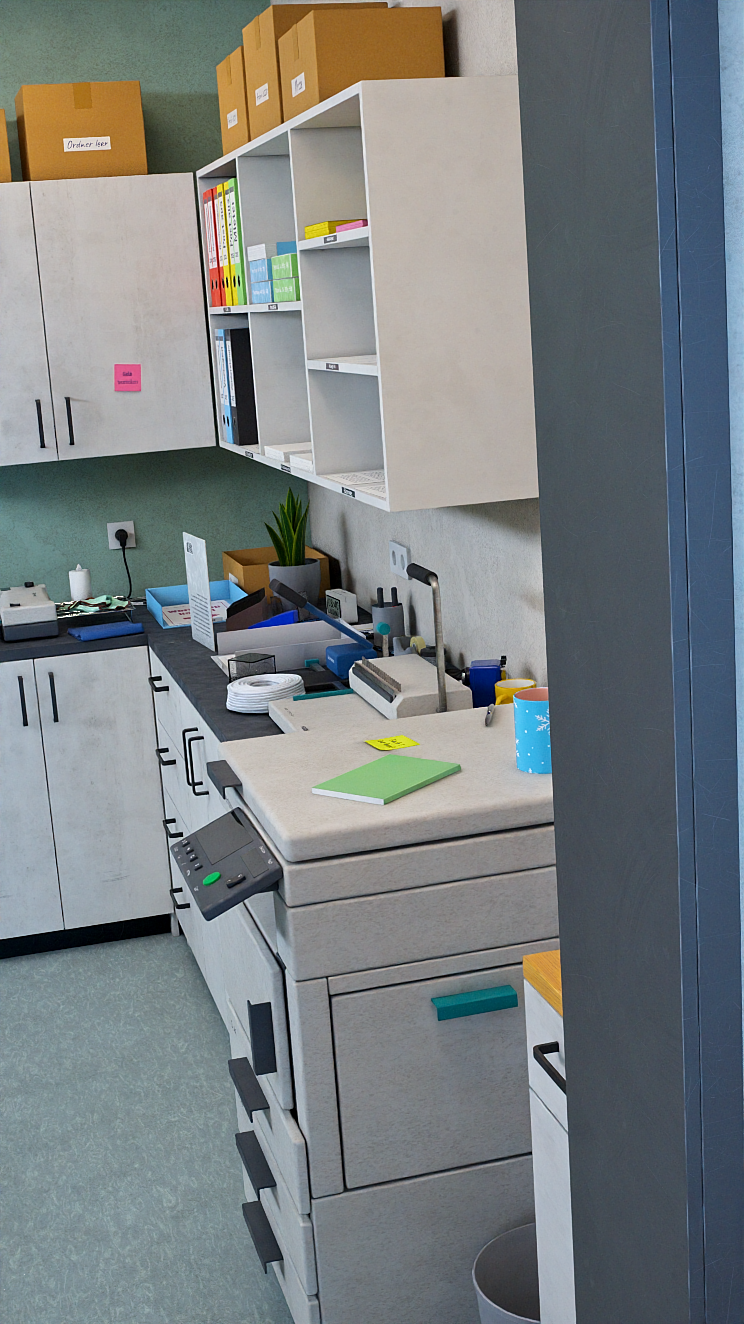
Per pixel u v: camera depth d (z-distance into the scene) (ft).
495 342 10.213
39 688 14.907
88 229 15.242
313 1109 8.393
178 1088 12.677
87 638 14.892
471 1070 8.585
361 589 15.559
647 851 3.643
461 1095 8.598
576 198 3.583
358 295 11.927
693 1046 3.586
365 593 15.429
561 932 4.255
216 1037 13.522
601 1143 4.151
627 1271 4.077
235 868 8.357
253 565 16.012
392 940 8.328
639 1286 4.008
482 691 11.151
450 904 8.374
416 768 8.933
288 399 13.962
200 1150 11.714
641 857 3.680
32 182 15.035
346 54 10.923
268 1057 8.606
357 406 12.080
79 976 14.966
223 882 8.268
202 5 16.097
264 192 13.584
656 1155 3.802
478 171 9.982
